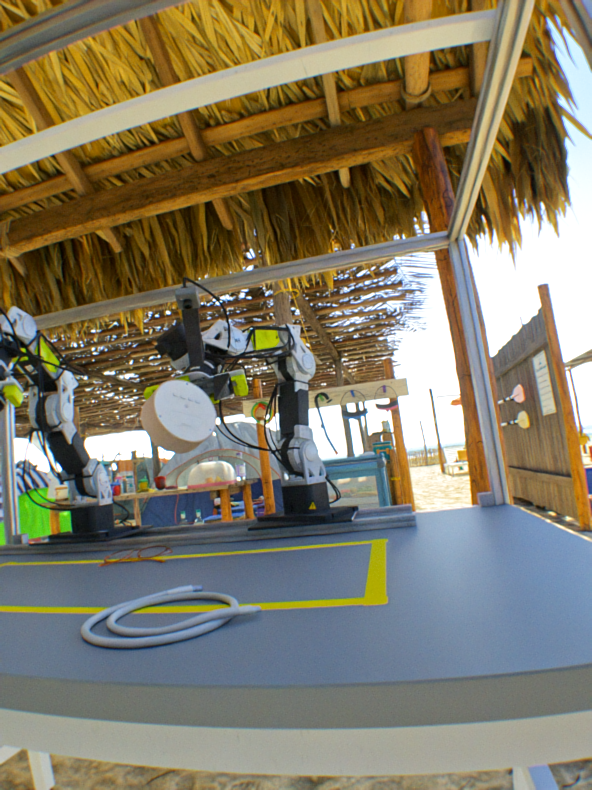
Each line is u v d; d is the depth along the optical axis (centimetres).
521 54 208.6
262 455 307.0
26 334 85.7
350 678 29.1
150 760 31.4
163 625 44.1
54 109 231.1
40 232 257.6
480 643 31.5
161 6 41.3
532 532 65.0
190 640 39.4
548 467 437.2
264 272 114.0
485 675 26.8
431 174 208.2
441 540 68.9
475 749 27.0
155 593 57.0
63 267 297.1
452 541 67.1
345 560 63.8
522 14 45.3
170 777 118.2
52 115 233.5
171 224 278.9
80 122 59.5
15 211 278.5
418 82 202.2
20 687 33.2
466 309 102.0
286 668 31.8
